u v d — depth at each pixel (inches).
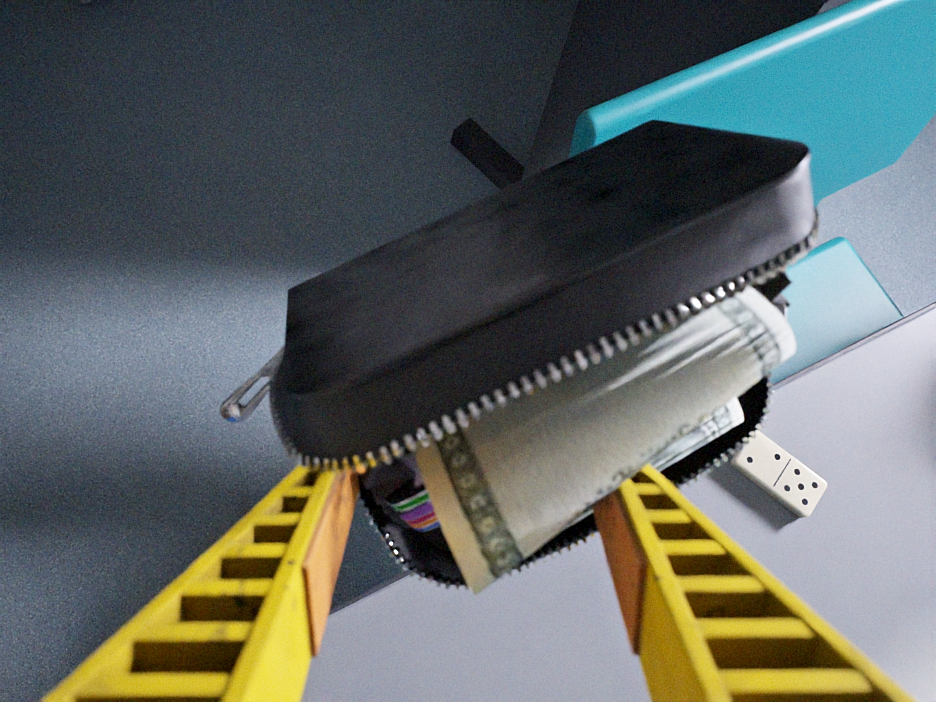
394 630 13.70
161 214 46.98
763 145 4.75
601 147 6.32
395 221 48.58
